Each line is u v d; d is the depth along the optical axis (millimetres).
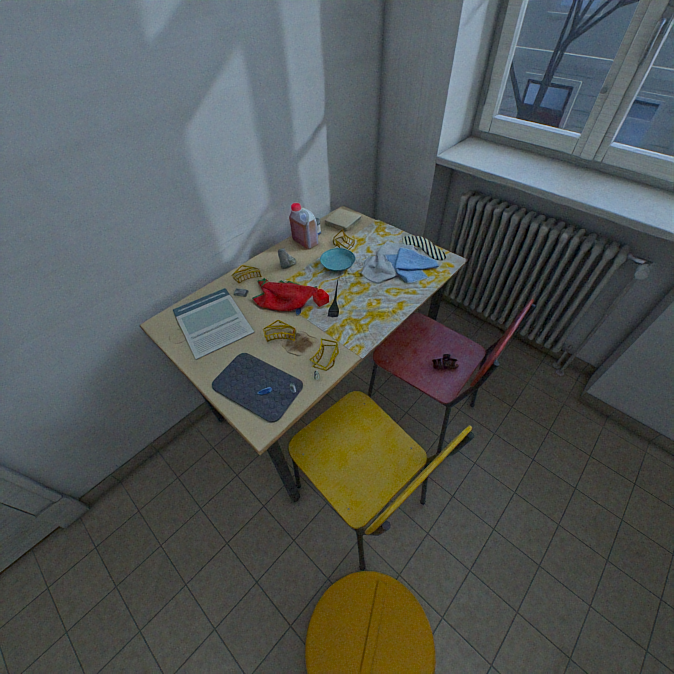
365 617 954
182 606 1289
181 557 1396
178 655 1195
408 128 1605
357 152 1688
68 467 1360
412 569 1352
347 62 1372
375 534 869
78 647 1210
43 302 1006
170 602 1298
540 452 1644
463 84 1448
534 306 1202
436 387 1375
